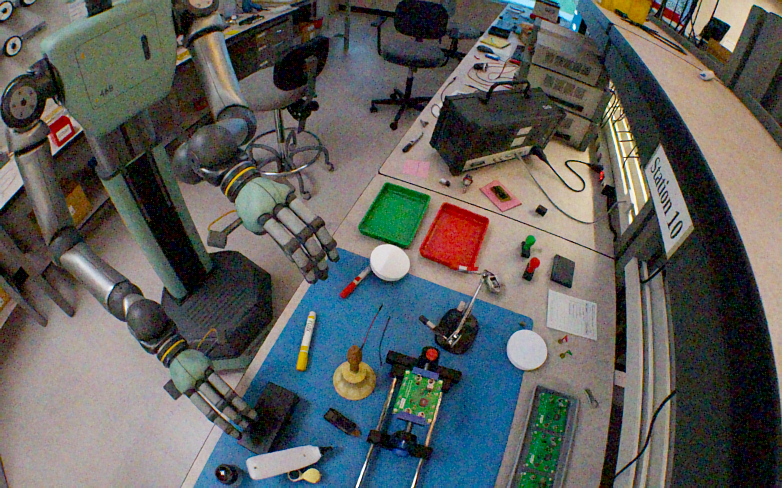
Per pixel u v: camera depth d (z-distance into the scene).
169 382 0.482
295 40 2.953
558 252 0.928
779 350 0.094
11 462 0.774
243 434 0.527
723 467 0.100
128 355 1.340
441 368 0.667
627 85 0.417
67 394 1.128
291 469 0.503
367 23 4.509
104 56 0.469
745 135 0.275
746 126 0.308
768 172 0.222
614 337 0.773
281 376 0.644
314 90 1.643
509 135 1.014
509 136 1.021
